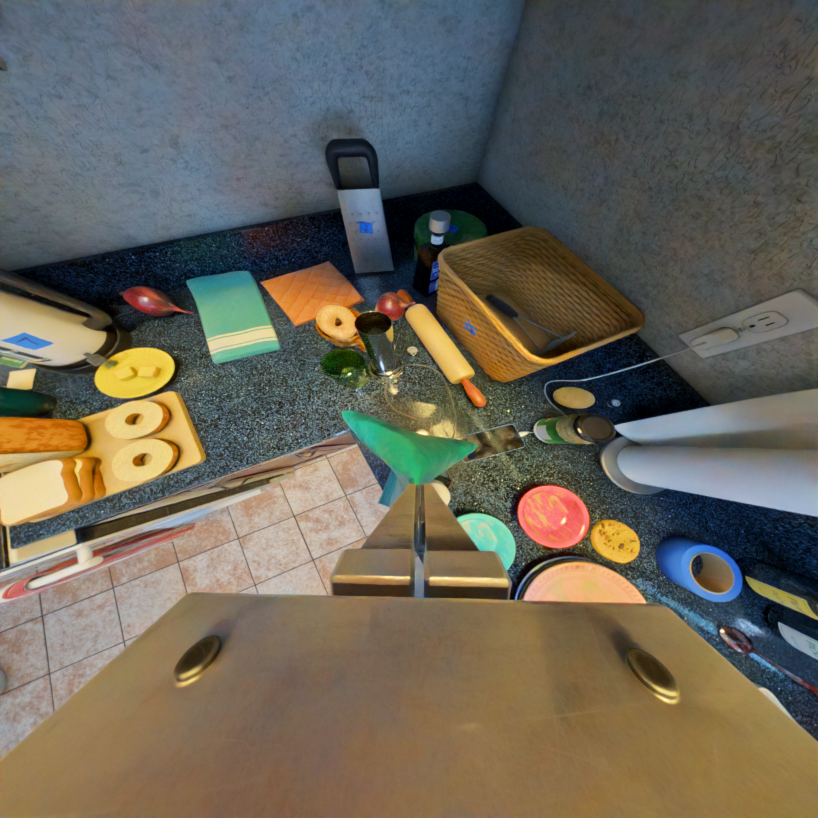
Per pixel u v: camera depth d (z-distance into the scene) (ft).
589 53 0.931
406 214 1.716
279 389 1.441
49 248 1.224
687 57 0.758
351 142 1.045
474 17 1.000
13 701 2.960
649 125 0.897
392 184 1.523
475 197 1.738
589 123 1.037
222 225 1.403
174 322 1.558
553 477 1.351
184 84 0.906
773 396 0.878
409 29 0.970
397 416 1.423
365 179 1.264
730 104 0.738
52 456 1.124
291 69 0.961
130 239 1.310
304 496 3.908
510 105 1.265
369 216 1.340
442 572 0.187
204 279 1.580
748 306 0.924
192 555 3.560
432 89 1.165
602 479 1.361
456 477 1.323
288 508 3.837
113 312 1.559
